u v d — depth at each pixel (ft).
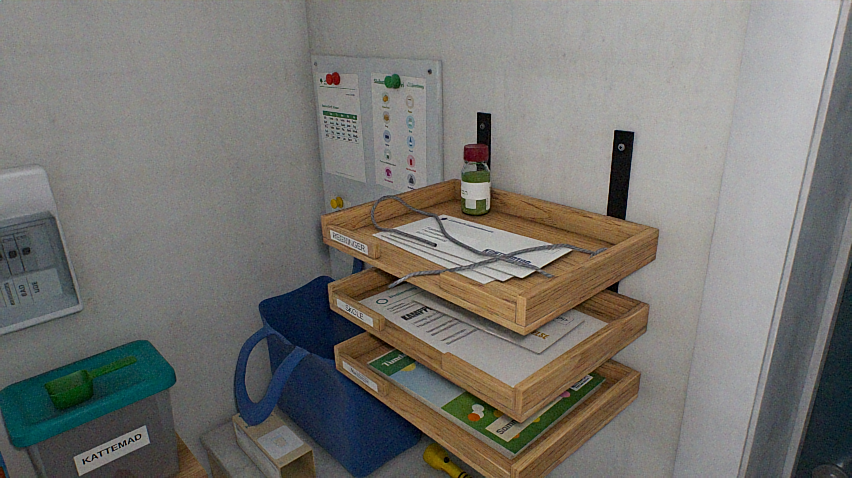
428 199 2.982
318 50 3.814
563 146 2.573
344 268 4.248
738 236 2.064
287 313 4.119
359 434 3.455
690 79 2.087
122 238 3.381
